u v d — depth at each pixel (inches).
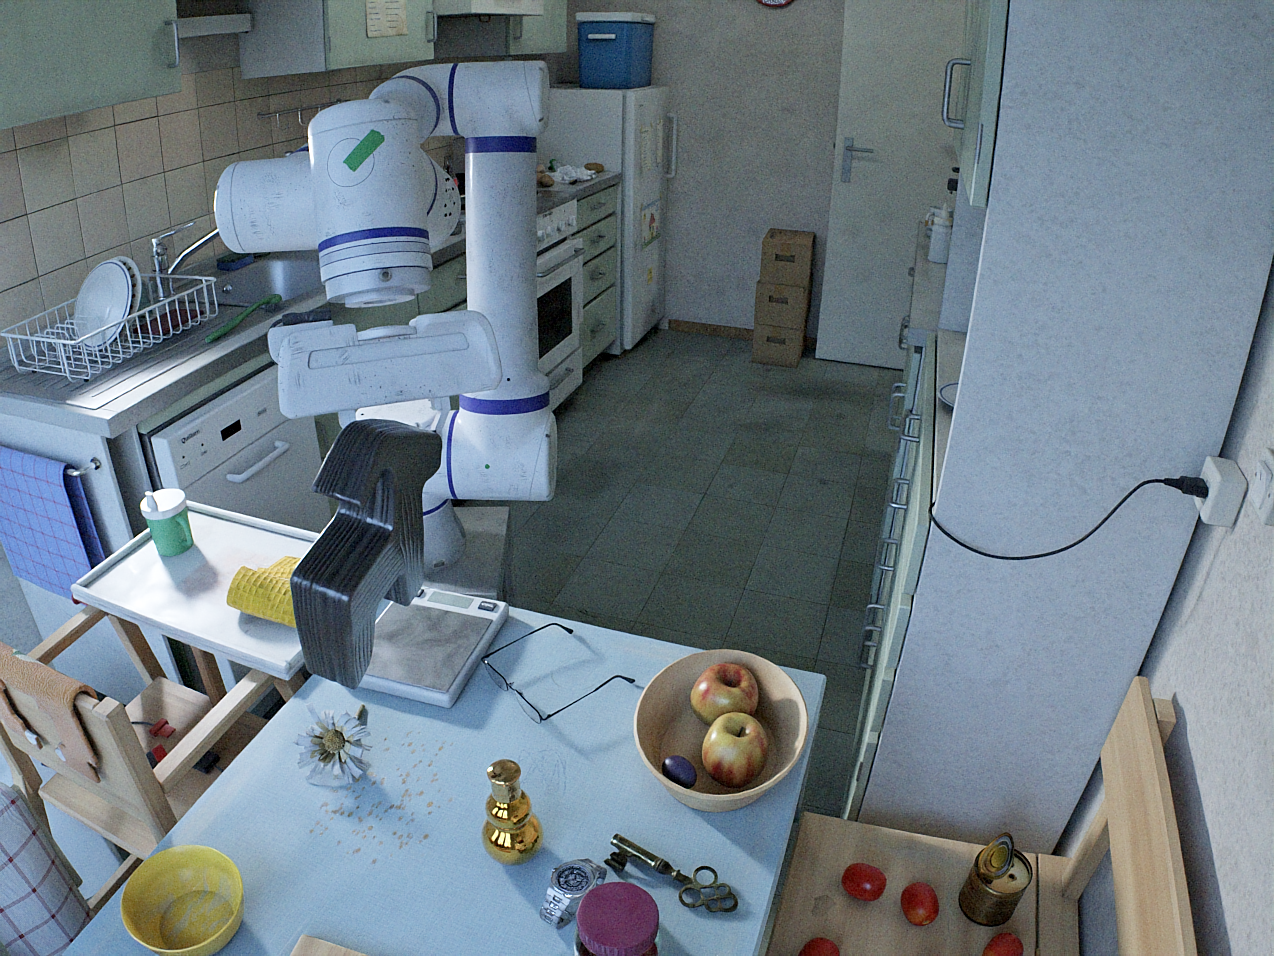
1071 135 31.38
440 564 60.65
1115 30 28.72
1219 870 26.97
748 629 91.29
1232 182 29.71
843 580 99.43
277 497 71.28
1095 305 34.26
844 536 107.92
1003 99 31.67
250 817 32.68
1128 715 36.83
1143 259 32.61
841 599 96.14
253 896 29.21
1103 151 31.20
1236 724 29.06
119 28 54.70
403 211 27.31
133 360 62.86
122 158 72.03
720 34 146.02
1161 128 29.87
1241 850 25.71
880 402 146.12
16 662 32.51
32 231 63.87
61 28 49.65
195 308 74.84
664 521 110.46
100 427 53.36
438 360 29.31
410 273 27.75
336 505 83.20
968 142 39.67
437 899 30.02
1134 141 30.53
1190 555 38.30
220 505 64.30
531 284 54.54
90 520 57.11
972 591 42.64
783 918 41.55
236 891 28.45
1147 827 30.68
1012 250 34.46
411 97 45.91
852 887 41.78
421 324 28.84
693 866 31.85
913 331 70.77
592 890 26.24
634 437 131.87
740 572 100.67
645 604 94.94
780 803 34.71
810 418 139.43
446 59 124.41
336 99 102.04
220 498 64.18
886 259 150.72
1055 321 35.20
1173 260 32.14
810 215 157.11
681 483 119.37
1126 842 32.59
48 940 28.21
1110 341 34.72
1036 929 40.30
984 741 46.77
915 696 46.80
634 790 35.32
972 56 41.96
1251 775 26.62
